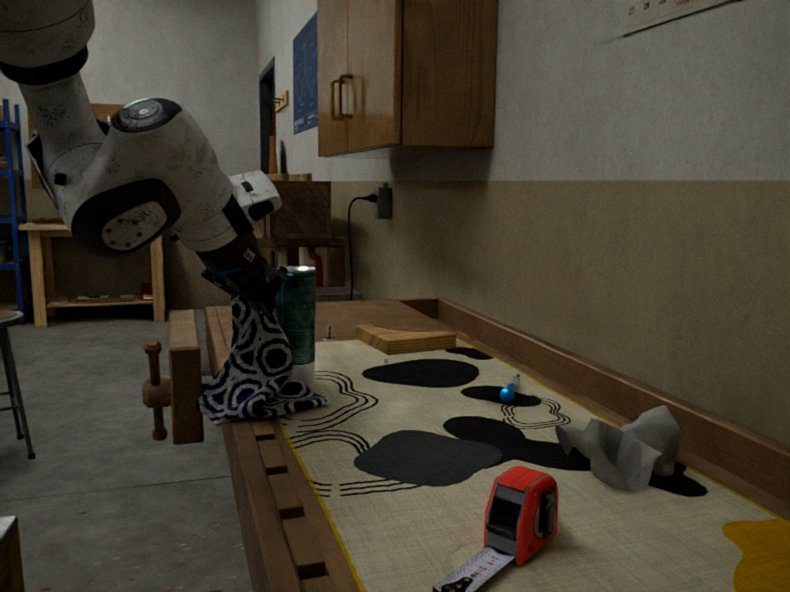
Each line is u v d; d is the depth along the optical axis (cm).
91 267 608.8
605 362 126.2
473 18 159.8
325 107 227.9
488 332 162.5
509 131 158.9
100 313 616.0
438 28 157.6
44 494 258.4
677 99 105.3
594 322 129.1
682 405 100.4
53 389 389.4
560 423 91.9
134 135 68.3
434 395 103.6
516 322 159.3
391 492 70.7
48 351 476.1
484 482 73.3
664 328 110.3
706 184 100.2
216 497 258.7
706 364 101.7
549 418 93.9
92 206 68.8
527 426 90.6
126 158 69.3
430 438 86.0
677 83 105.1
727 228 96.7
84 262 606.4
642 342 115.8
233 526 237.0
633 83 115.3
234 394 97.1
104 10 579.0
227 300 650.7
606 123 123.0
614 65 120.0
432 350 131.8
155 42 595.3
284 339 97.9
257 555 63.5
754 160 91.6
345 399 101.1
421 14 155.9
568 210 136.2
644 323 115.1
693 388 104.5
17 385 286.7
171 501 254.8
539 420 93.0
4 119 532.4
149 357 144.3
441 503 68.4
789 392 87.6
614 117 120.7
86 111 74.4
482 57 162.0
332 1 212.4
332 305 179.8
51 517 240.7
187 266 634.3
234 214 79.3
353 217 302.8
